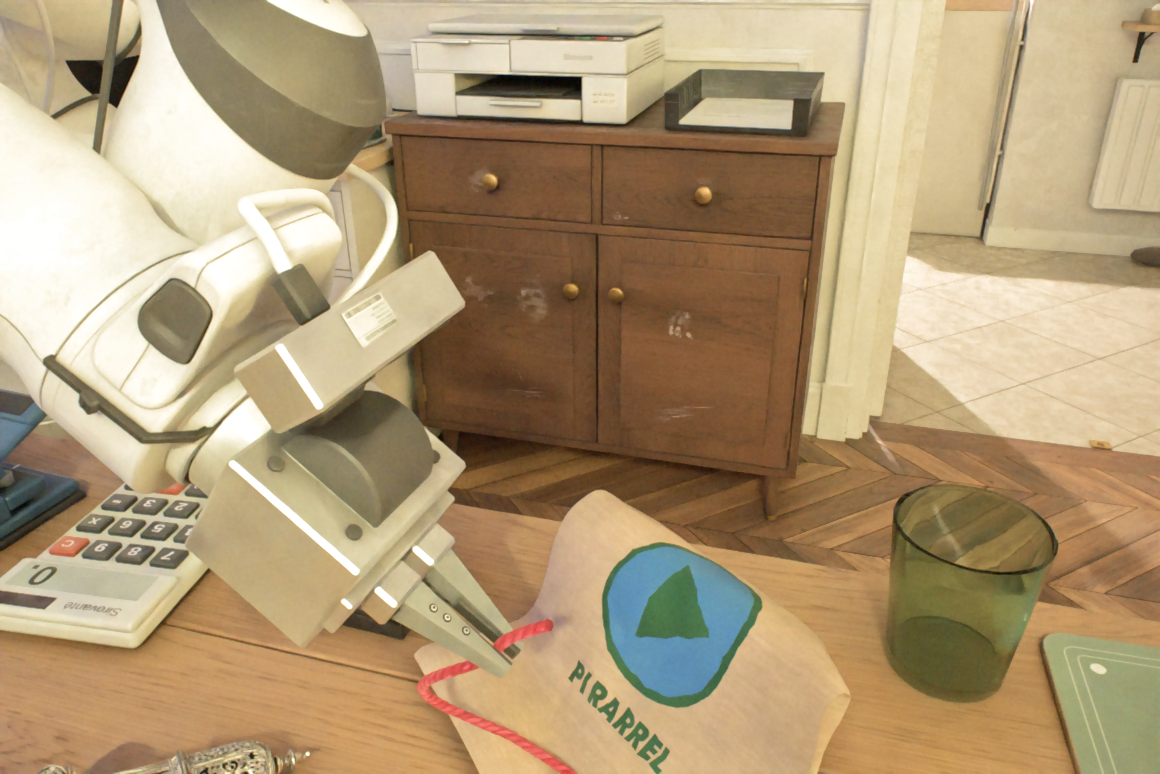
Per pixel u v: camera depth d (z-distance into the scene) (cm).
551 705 45.7
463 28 171.2
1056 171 337.9
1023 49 329.0
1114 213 338.2
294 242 30.8
